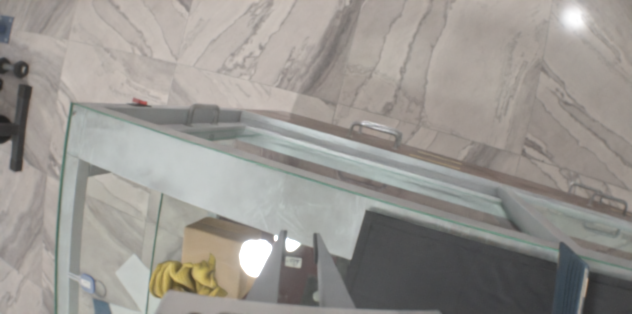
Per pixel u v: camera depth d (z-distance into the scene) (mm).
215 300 130
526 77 1213
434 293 389
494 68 1237
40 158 1709
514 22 1210
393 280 398
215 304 128
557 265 357
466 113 1268
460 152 1279
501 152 1247
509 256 370
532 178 1226
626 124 1130
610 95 1140
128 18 1542
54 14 1649
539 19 1187
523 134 1226
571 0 1153
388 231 397
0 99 1777
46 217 1723
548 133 1205
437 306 389
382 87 1327
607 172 1157
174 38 1494
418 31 1288
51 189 1700
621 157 1141
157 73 1519
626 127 1130
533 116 1215
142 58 1533
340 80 1357
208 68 1466
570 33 1163
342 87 1357
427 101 1295
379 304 403
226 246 612
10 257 1831
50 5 1655
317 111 1381
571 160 1189
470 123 1267
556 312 343
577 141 1181
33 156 1722
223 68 1452
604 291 344
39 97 1692
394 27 1305
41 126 1696
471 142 1269
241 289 625
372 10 1318
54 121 1671
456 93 1272
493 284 374
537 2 1184
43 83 1681
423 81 1295
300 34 1380
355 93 1348
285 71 1399
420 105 1301
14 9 1728
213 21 1452
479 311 379
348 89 1353
